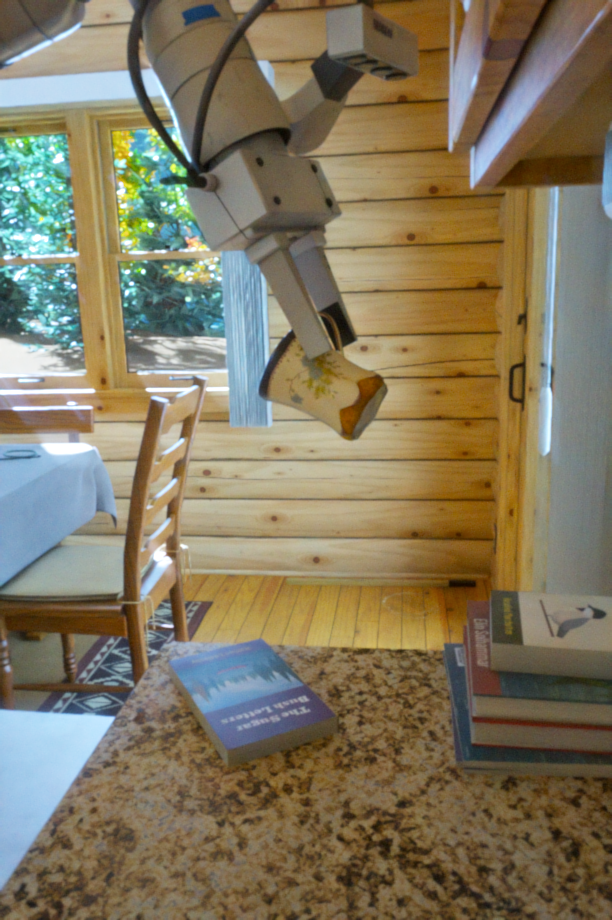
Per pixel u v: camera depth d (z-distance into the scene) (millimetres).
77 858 542
